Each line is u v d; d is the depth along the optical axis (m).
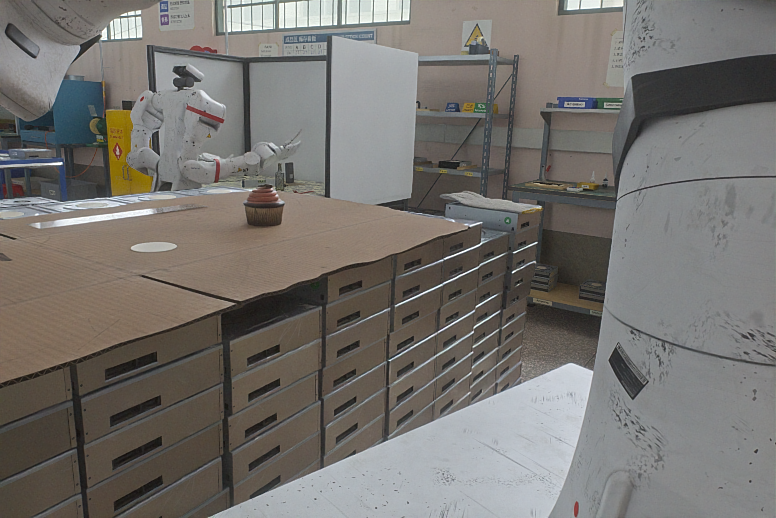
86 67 6.148
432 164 3.854
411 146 3.252
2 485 0.426
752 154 0.213
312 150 3.683
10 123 6.885
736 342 0.223
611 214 3.439
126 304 0.542
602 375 0.278
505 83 3.586
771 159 0.210
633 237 0.253
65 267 0.652
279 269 0.675
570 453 0.410
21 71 0.338
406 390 0.925
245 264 0.691
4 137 5.915
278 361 0.657
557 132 3.485
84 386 0.467
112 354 0.483
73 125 5.715
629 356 0.257
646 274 0.246
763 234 0.212
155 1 0.372
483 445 0.416
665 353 0.241
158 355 0.521
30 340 0.454
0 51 0.326
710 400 0.231
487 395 1.247
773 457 0.220
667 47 0.260
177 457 0.562
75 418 0.474
